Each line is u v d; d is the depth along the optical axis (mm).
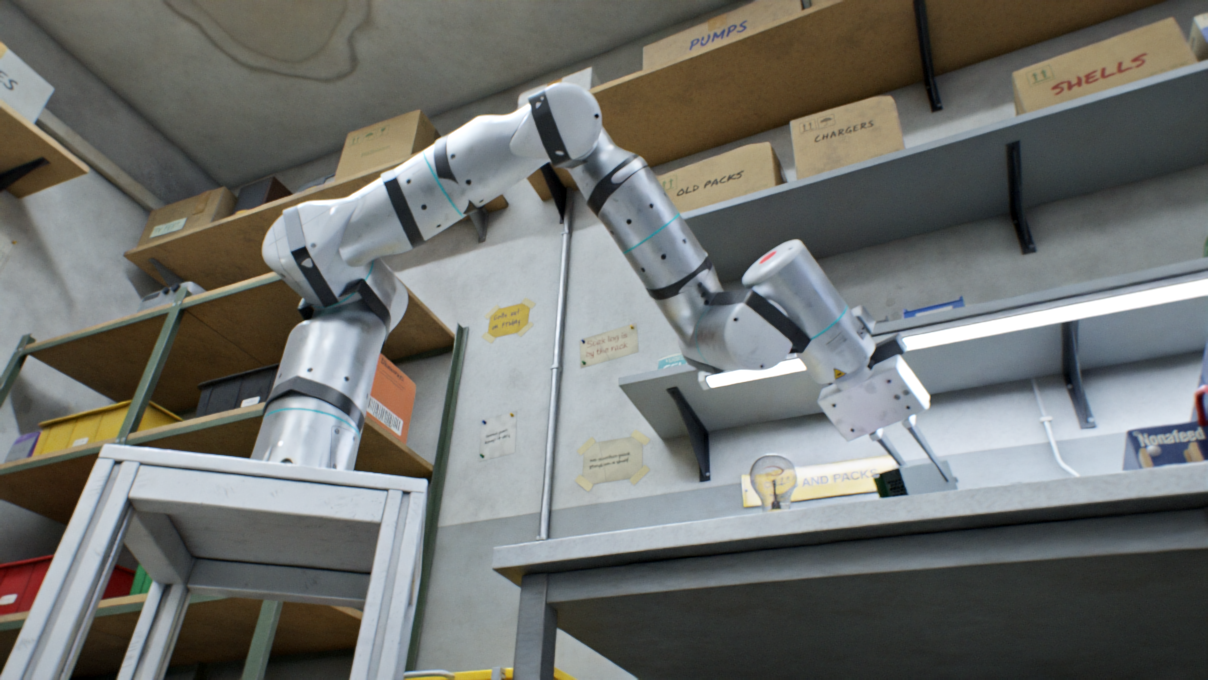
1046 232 1723
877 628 1079
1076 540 850
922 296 1765
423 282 2529
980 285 1722
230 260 2830
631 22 2657
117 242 2884
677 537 999
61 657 770
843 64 2048
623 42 2718
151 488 863
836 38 1990
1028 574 890
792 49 2018
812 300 1135
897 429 1635
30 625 777
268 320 2255
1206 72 1490
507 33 2713
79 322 2699
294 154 3204
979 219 1802
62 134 2756
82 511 837
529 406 2080
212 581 1098
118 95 3020
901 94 2088
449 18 2680
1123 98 1538
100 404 2705
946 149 1646
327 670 1925
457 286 2450
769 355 1123
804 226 1841
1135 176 1688
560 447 1969
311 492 889
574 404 2020
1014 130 1603
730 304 1160
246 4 2686
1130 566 854
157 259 2847
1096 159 1655
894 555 915
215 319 2263
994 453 1534
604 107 2185
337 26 2729
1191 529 816
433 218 1142
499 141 1114
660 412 1754
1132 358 1508
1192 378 1465
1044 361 1529
